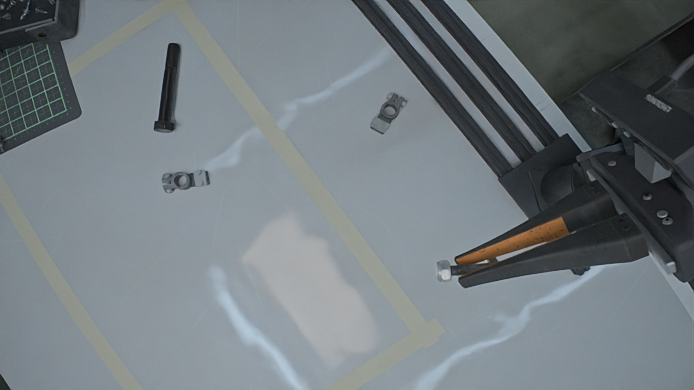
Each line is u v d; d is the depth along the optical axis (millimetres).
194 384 551
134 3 599
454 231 572
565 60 1362
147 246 567
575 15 1378
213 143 580
